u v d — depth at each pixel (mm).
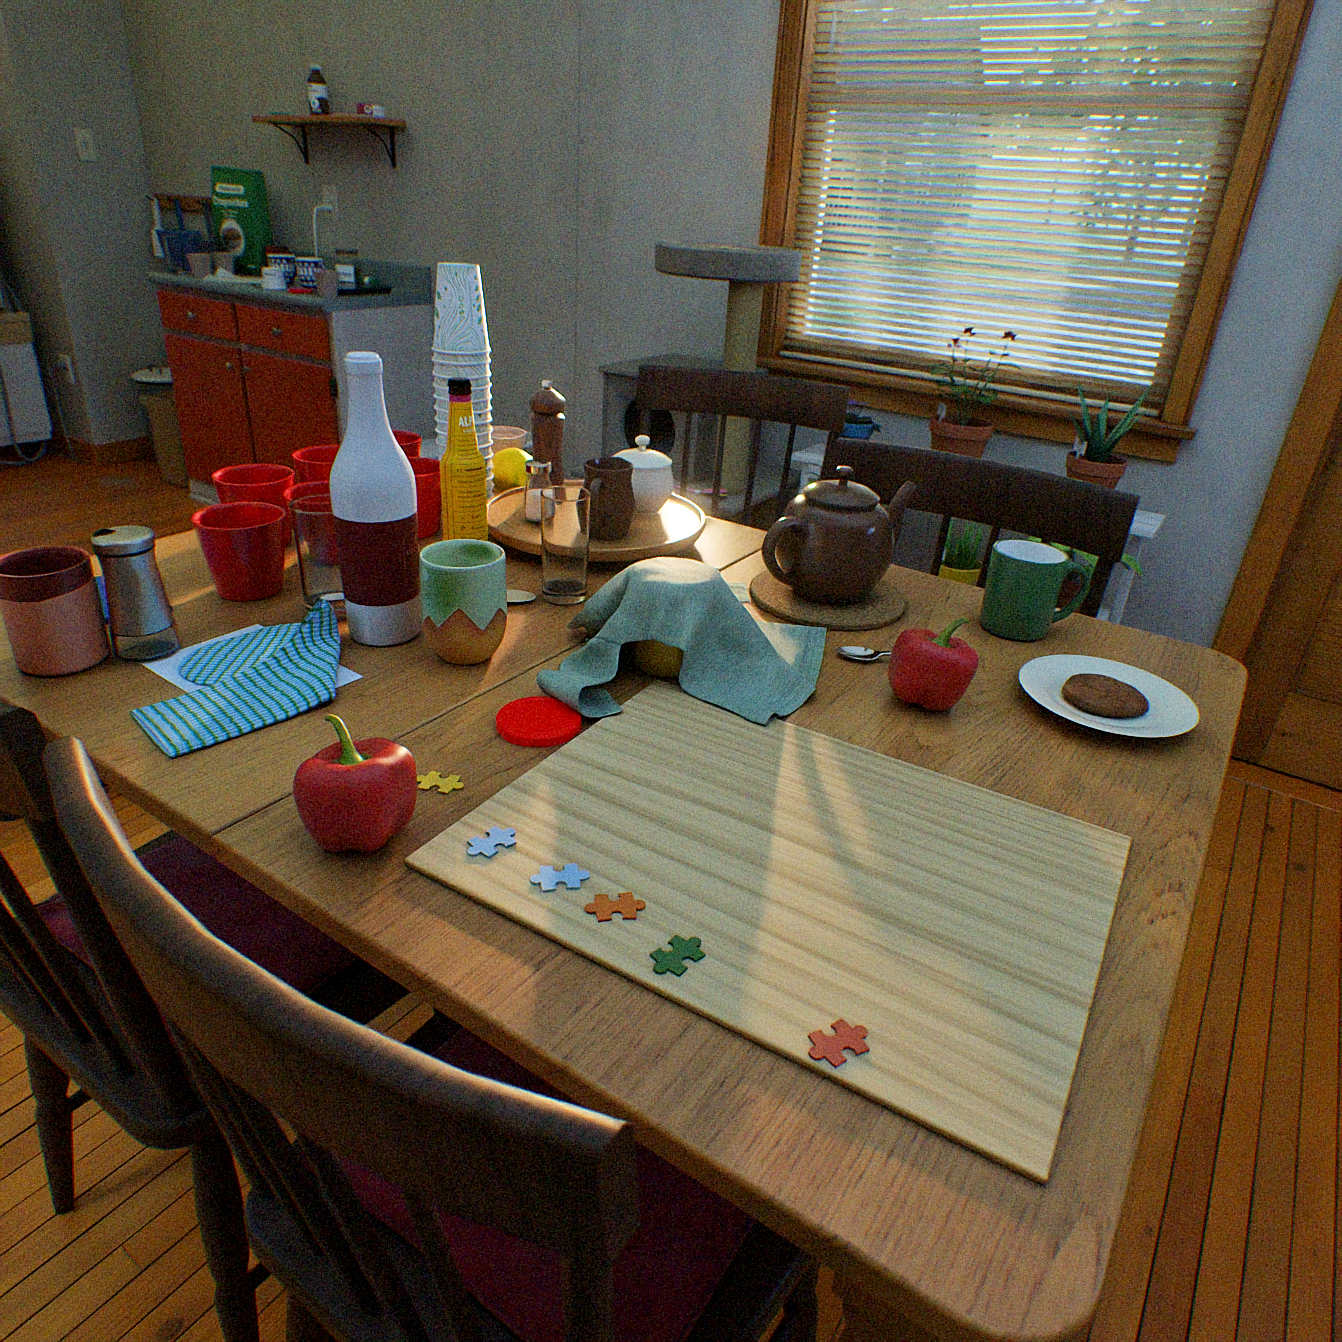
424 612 899
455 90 2827
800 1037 527
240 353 3197
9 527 3286
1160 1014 564
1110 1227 441
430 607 887
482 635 900
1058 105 2034
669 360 2537
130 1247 1117
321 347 2930
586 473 1159
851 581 1055
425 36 2818
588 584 1132
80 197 3645
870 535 1039
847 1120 487
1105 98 1947
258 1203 727
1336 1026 1548
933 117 2146
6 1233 1121
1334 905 1834
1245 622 2107
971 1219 441
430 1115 338
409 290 3193
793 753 801
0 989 900
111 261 3810
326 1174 462
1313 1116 1384
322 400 3019
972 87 2081
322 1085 365
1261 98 1768
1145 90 1909
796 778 767
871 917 621
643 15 2414
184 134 3610
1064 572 1028
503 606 911
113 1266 1096
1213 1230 1216
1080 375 2159
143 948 416
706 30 2337
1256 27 1772
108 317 3866
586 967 574
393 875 639
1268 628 2172
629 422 2555
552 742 798
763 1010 544
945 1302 406
